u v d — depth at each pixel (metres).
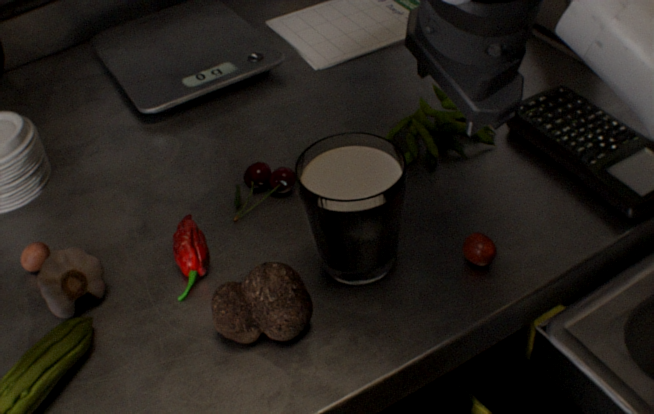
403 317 0.597
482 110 0.613
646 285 0.631
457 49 0.550
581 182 0.698
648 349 0.666
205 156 0.778
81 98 0.891
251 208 0.696
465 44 0.540
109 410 0.551
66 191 0.756
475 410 0.952
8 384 0.528
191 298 0.632
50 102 0.892
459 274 0.626
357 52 0.901
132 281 0.652
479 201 0.691
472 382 1.370
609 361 0.577
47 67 0.961
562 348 0.592
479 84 0.587
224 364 0.577
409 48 0.653
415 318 0.595
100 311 0.628
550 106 0.751
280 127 0.805
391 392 0.569
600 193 0.669
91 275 0.616
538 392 0.655
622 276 0.640
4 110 0.891
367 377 0.557
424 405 0.998
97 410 0.552
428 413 0.994
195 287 0.641
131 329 0.611
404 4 0.987
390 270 0.636
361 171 0.598
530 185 0.701
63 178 0.773
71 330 0.576
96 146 0.811
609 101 0.793
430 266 0.636
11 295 0.650
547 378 0.632
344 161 0.609
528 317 0.621
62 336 0.567
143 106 0.821
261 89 0.865
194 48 0.909
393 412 1.106
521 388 1.226
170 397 0.557
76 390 0.567
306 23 0.969
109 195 0.745
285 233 0.681
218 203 0.721
